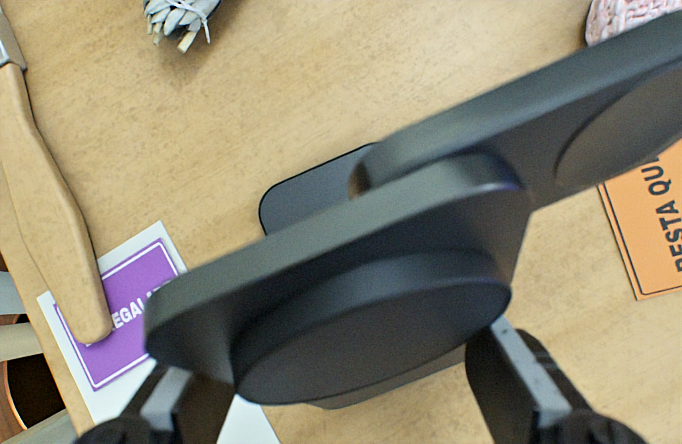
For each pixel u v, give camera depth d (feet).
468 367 0.345
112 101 0.627
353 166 0.544
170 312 0.185
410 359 0.312
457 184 0.177
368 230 0.177
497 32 0.571
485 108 0.194
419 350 0.296
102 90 0.631
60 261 0.571
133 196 0.607
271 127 0.594
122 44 0.636
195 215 0.594
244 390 0.239
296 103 0.594
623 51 0.189
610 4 0.499
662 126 0.231
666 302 0.512
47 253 0.574
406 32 0.586
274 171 0.587
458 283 0.201
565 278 0.528
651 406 0.502
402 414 0.534
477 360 0.320
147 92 0.622
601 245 0.527
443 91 0.571
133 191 0.608
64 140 0.630
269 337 0.201
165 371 0.283
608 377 0.511
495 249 0.237
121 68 0.631
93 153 0.622
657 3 0.457
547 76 0.193
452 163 0.183
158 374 0.278
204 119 0.607
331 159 0.551
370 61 0.588
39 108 0.640
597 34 0.518
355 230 0.179
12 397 1.436
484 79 0.566
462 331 0.290
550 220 0.538
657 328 0.510
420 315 0.227
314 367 0.246
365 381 0.326
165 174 0.605
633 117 0.214
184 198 0.598
